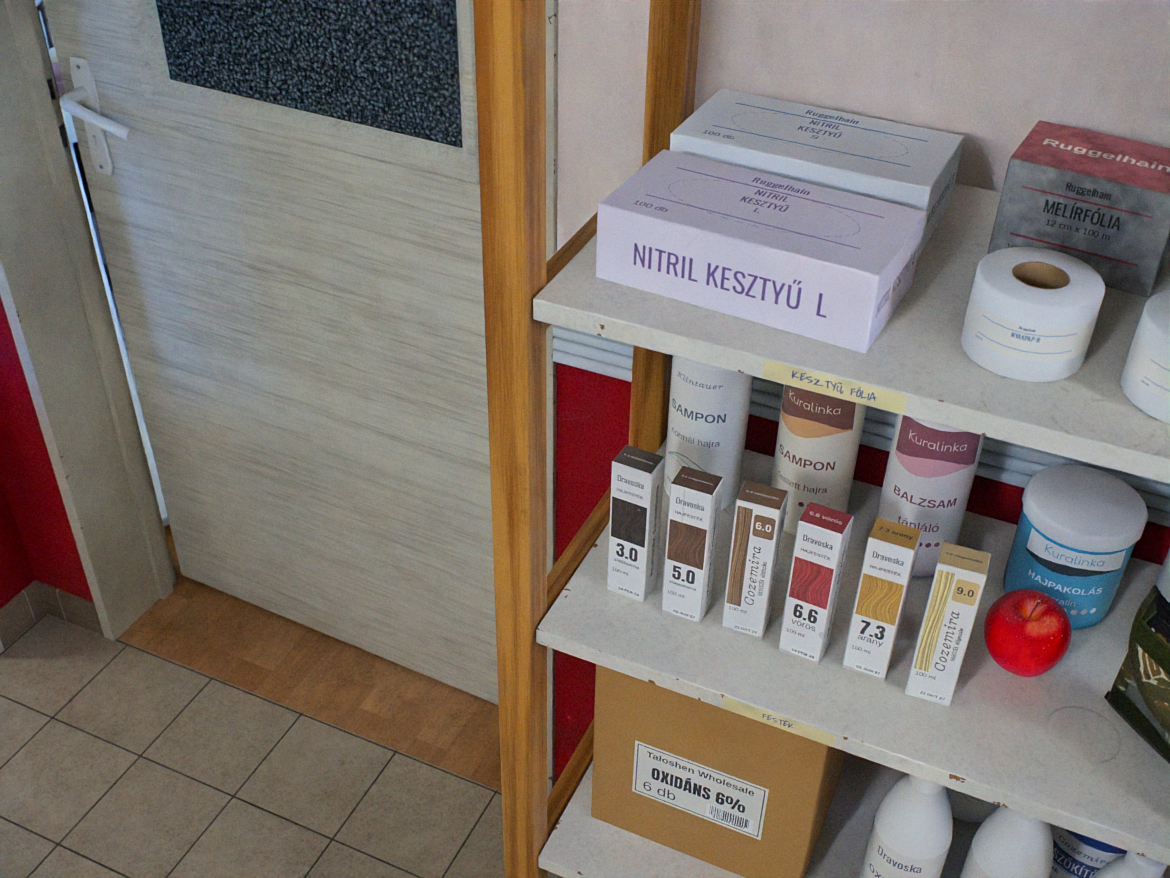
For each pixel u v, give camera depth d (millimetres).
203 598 2523
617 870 1469
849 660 1206
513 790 1412
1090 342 982
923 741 1146
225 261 1990
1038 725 1163
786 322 983
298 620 2456
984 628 1204
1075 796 1100
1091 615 1250
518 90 911
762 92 1264
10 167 1894
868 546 1120
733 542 1185
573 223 1449
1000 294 911
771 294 976
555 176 1420
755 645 1238
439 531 2109
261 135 1809
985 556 1097
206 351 2135
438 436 1982
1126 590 1309
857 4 1177
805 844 1381
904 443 1239
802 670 1213
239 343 2083
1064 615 1178
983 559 1094
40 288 2013
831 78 1226
